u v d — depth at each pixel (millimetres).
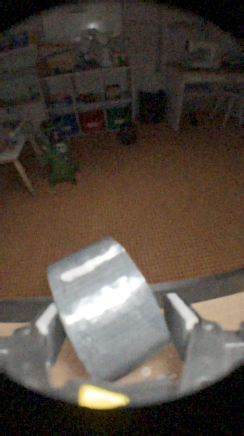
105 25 1810
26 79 2152
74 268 108
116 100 2192
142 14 1747
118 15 1735
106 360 83
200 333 64
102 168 1924
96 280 100
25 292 1119
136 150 2105
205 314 238
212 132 2285
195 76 1802
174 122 2306
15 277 1190
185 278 1114
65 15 1670
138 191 1656
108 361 83
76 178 1844
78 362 211
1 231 1462
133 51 2065
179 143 2145
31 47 1823
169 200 1556
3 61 1945
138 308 93
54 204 1623
